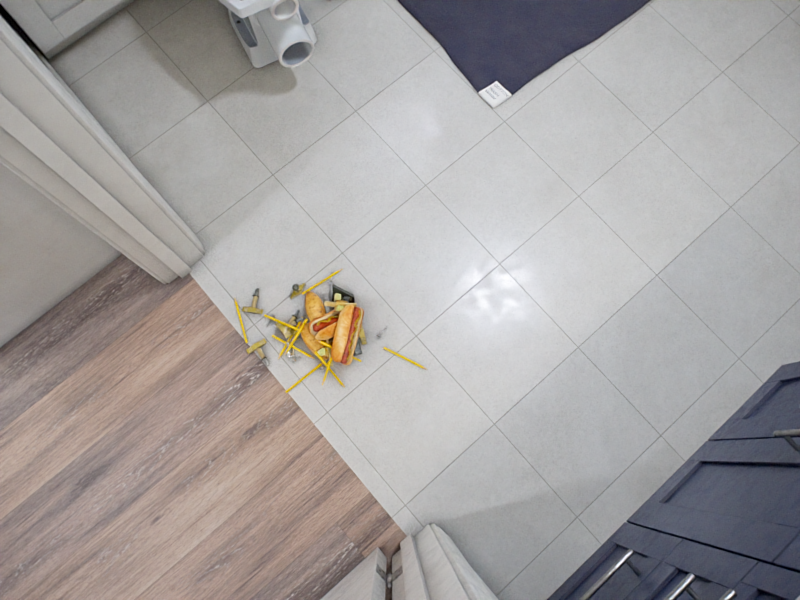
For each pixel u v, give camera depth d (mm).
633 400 1641
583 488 1588
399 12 1898
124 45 1861
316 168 1778
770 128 1826
